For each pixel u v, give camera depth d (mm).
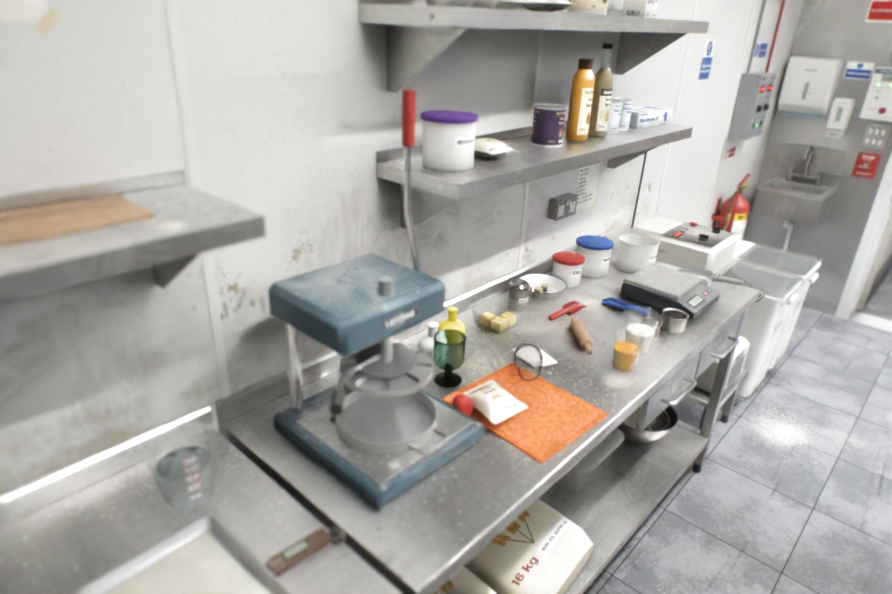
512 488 1310
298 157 1423
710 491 2608
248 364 1502
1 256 844
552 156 1759
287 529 1183
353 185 1574
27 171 1031
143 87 1125
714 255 2567
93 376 1223
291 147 1401
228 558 1112
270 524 1193
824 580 2206
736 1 3068
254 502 1245
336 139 1489
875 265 4203
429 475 1338
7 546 1122
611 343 1922
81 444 1249
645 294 2177
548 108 1836
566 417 1545
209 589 1051
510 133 1985
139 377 1298
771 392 3340
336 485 1299
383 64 1525
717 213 3896
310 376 1646
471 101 1813
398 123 1624
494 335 1942
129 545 1135
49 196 1056
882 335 4023
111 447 1294
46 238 915
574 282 2304
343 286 1315
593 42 2207
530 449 1424
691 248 2607
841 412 3188
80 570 1081
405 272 1399
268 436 1440
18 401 1133
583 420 1536
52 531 1158
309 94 1393
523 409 1518
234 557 1117
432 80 1668
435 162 1535
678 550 2308
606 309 2150
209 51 1195
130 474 1306
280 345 1559
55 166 1059
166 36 1128
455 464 1374
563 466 1393
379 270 1404
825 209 3979
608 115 2061
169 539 1123
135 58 1100
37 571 1076
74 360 1186
